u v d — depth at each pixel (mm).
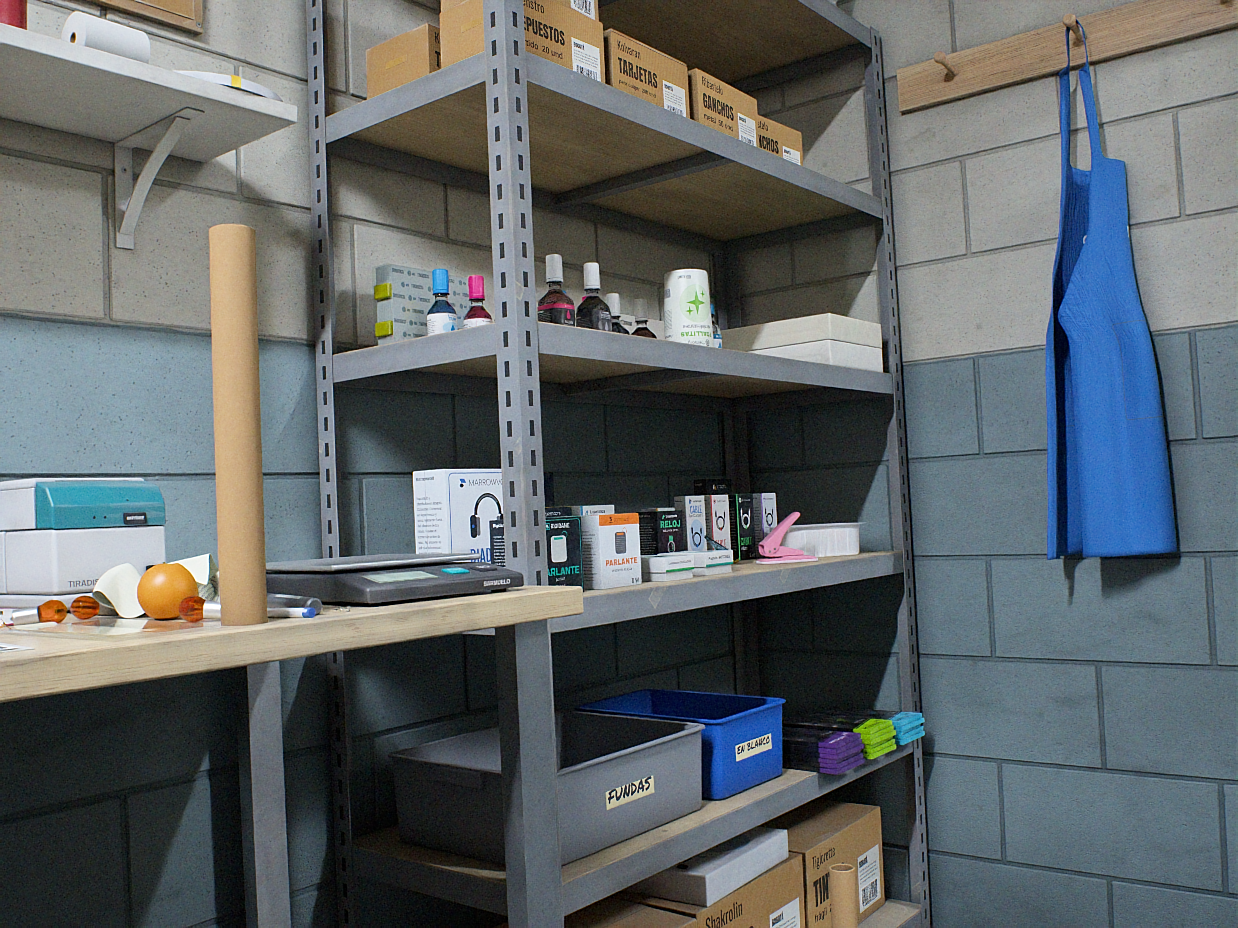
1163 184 1999
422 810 1591
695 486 2329
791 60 2432
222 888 1501
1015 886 2160
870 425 2361
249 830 1475
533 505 1416
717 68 2460
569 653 2080
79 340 1399
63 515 1124
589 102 1560
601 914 1739
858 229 2380
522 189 1437
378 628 988
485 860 1516
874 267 2356
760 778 1866
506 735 1178
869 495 2362
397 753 1646
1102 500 1944
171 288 1502
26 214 1355
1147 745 2012
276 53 1656
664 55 1795
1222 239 1937
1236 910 1914
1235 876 1916
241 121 1397
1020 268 2163
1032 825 2141
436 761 1569
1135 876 2021
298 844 1600
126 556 1178
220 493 916
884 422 2341
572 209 2154
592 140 1815
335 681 1640
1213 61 1945
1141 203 2023
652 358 1636
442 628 1047
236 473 914
